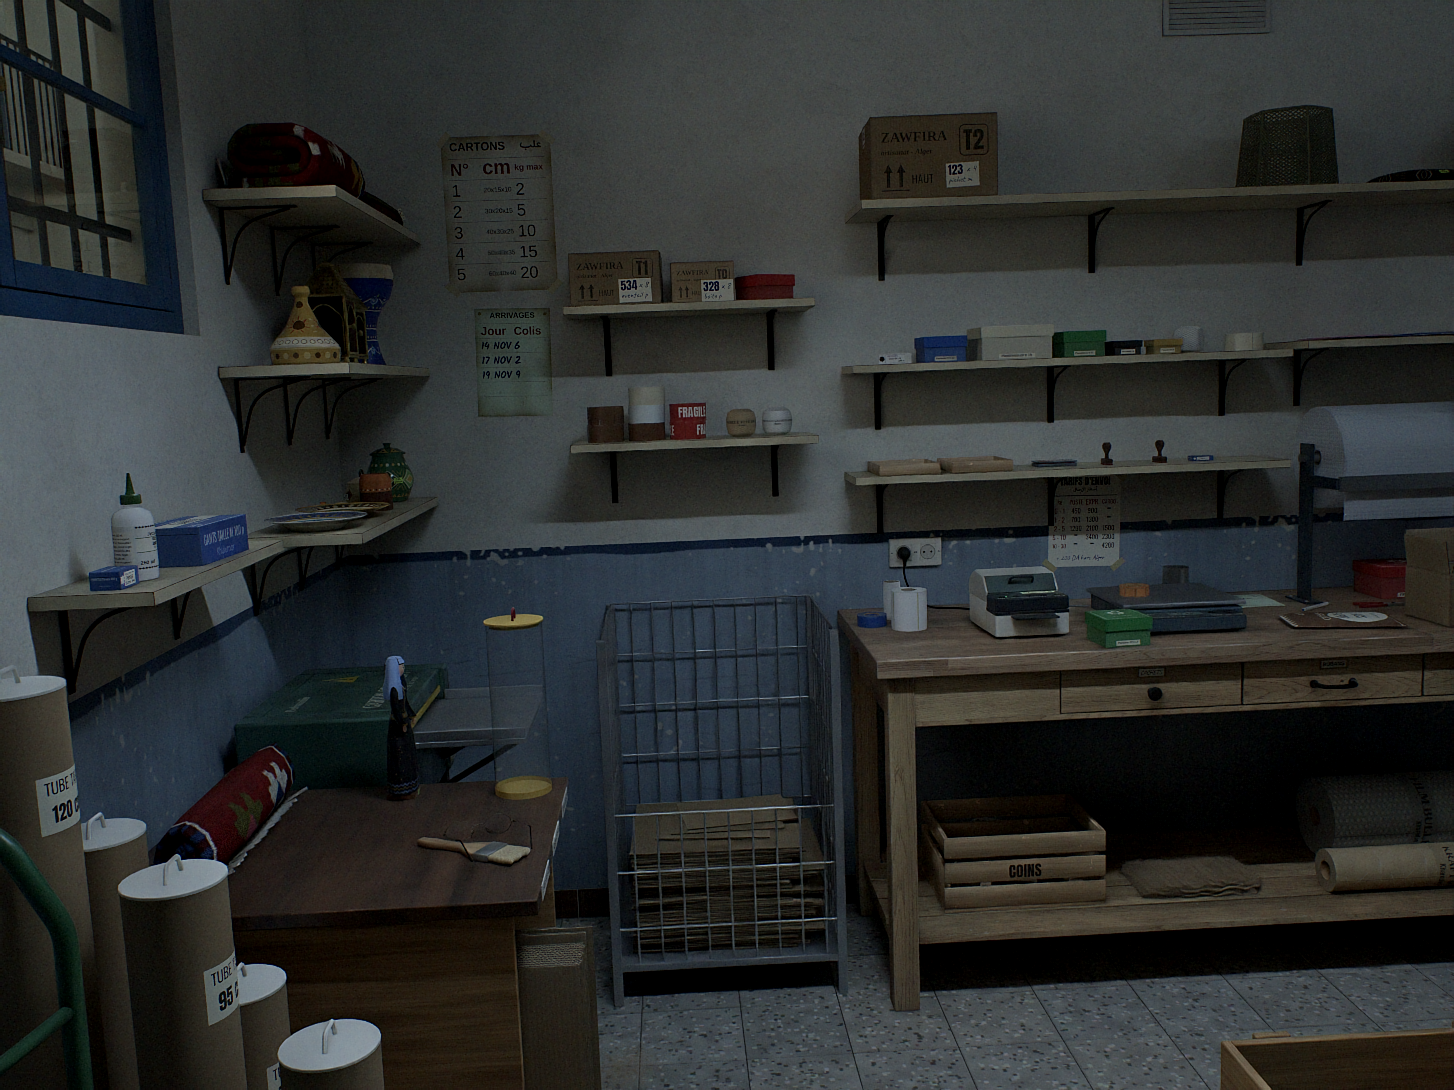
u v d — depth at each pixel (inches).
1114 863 140.02
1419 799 136.80
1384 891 130.20
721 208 139.06
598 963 137.02
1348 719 149.84
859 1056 116.20
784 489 143.41
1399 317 143.85
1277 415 144.72
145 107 94.47
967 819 149.44
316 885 78.74
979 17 137.59
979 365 133.72
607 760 123.83
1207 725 149.19
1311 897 129.19
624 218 138.76
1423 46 140.02
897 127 128.07
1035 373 142.91
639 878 127.77
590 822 147.52
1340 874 128.55
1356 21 139.35
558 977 77.41
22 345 72.49
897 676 118.39
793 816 134.78
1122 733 148.87
